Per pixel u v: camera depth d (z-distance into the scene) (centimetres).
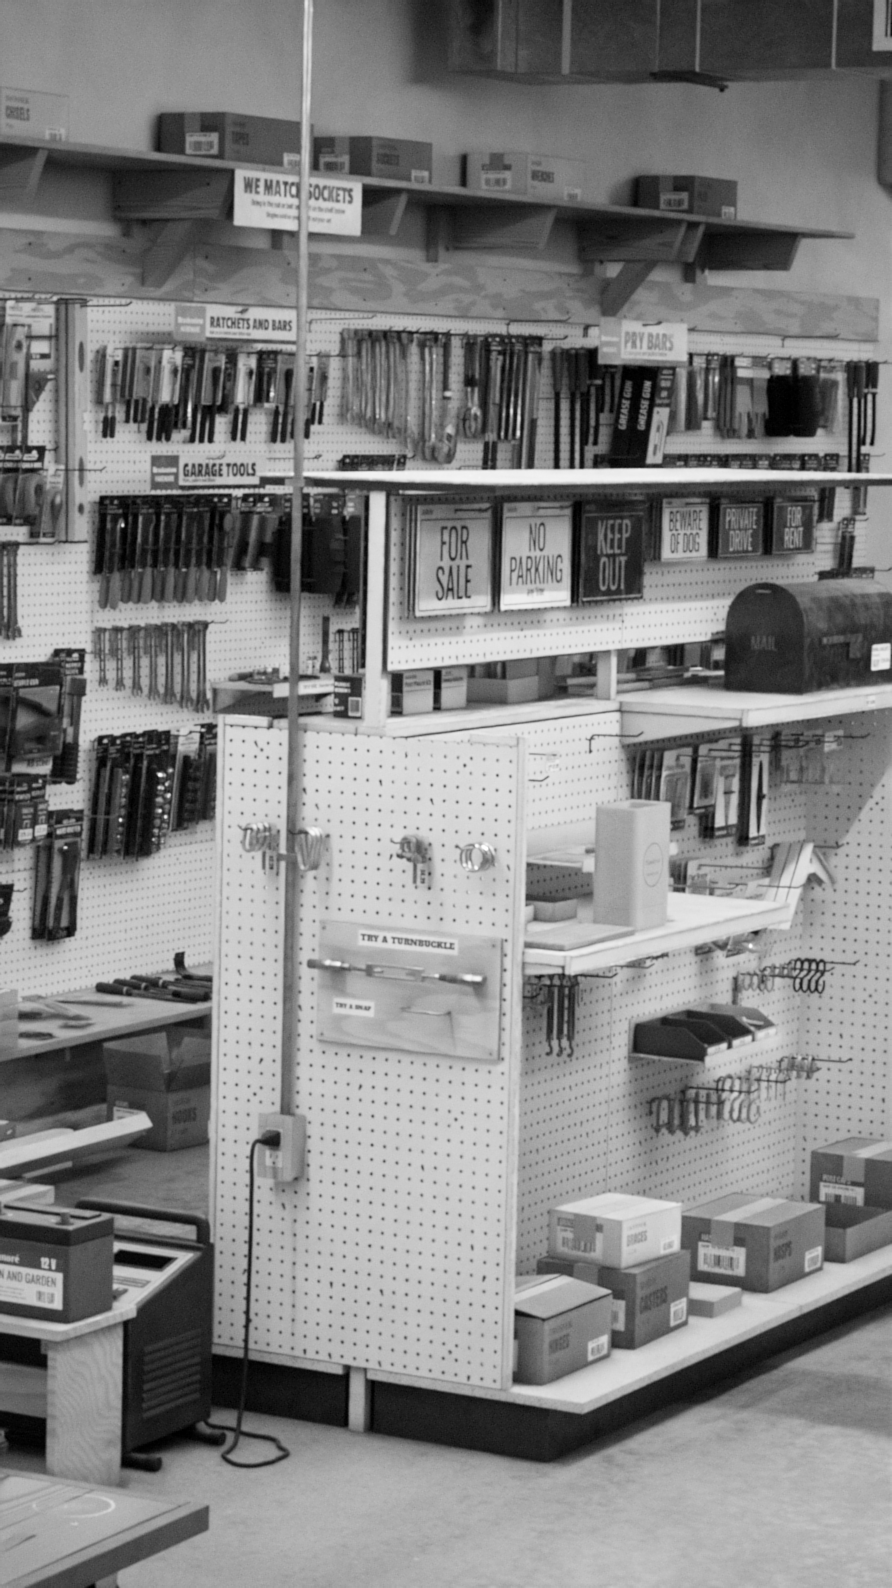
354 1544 634.3
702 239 1317.8
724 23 1102.2
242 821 703.7
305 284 686.5
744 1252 766.6
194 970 1066.6
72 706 1005.3
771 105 1366.1
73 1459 653.8
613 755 765.2
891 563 1484.3
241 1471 675.3
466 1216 687.3
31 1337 681.4
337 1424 705.7
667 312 1292.2
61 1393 649.4
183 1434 694.1
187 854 1069.1
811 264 1403.7
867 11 1081.3
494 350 1187.1
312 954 698.6
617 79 1146.7
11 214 988.2
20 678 981.1
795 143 1385.1
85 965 1030.6
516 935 678.0
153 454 1041.5
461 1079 685.7
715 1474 680.8
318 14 1106.8
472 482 676.2
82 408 1000.1
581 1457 689.5
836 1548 638.6
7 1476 597.9
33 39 991.2
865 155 1437.8
